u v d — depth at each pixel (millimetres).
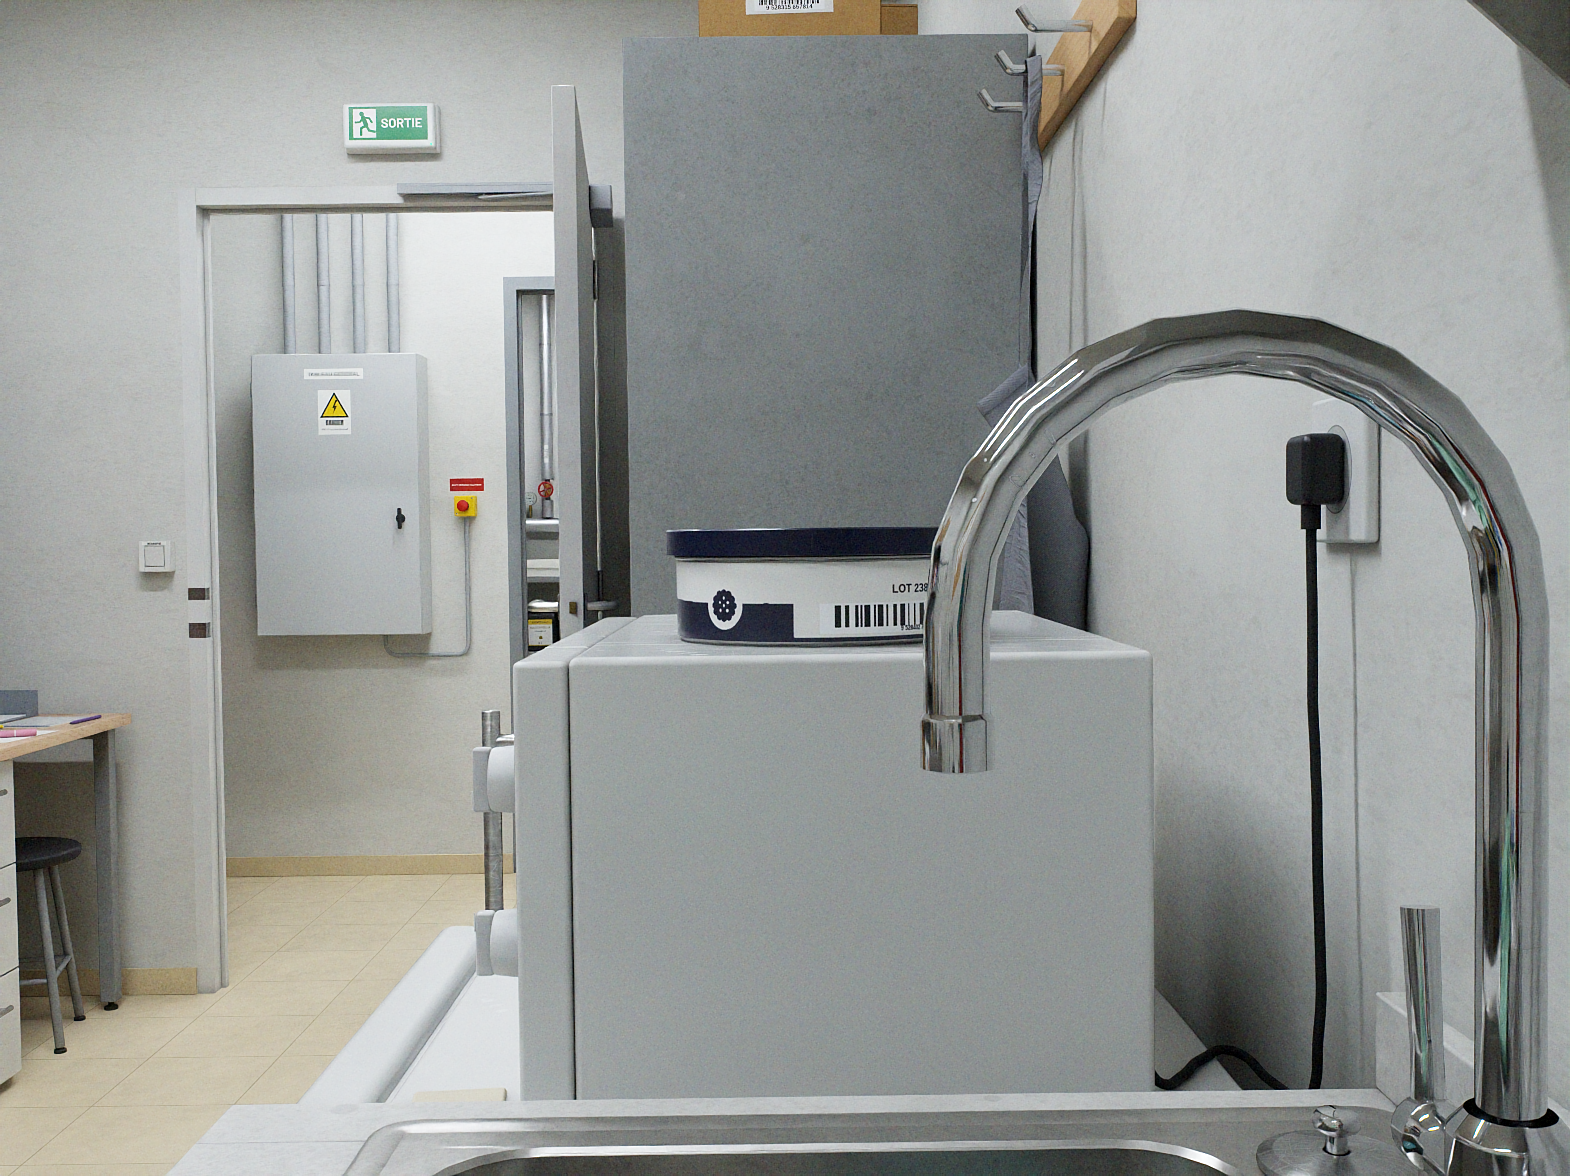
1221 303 1122
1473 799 725
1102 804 849
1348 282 875
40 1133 3080
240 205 3962
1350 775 881
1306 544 876
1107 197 1498
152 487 3975
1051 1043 853
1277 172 995
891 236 1890
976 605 511
